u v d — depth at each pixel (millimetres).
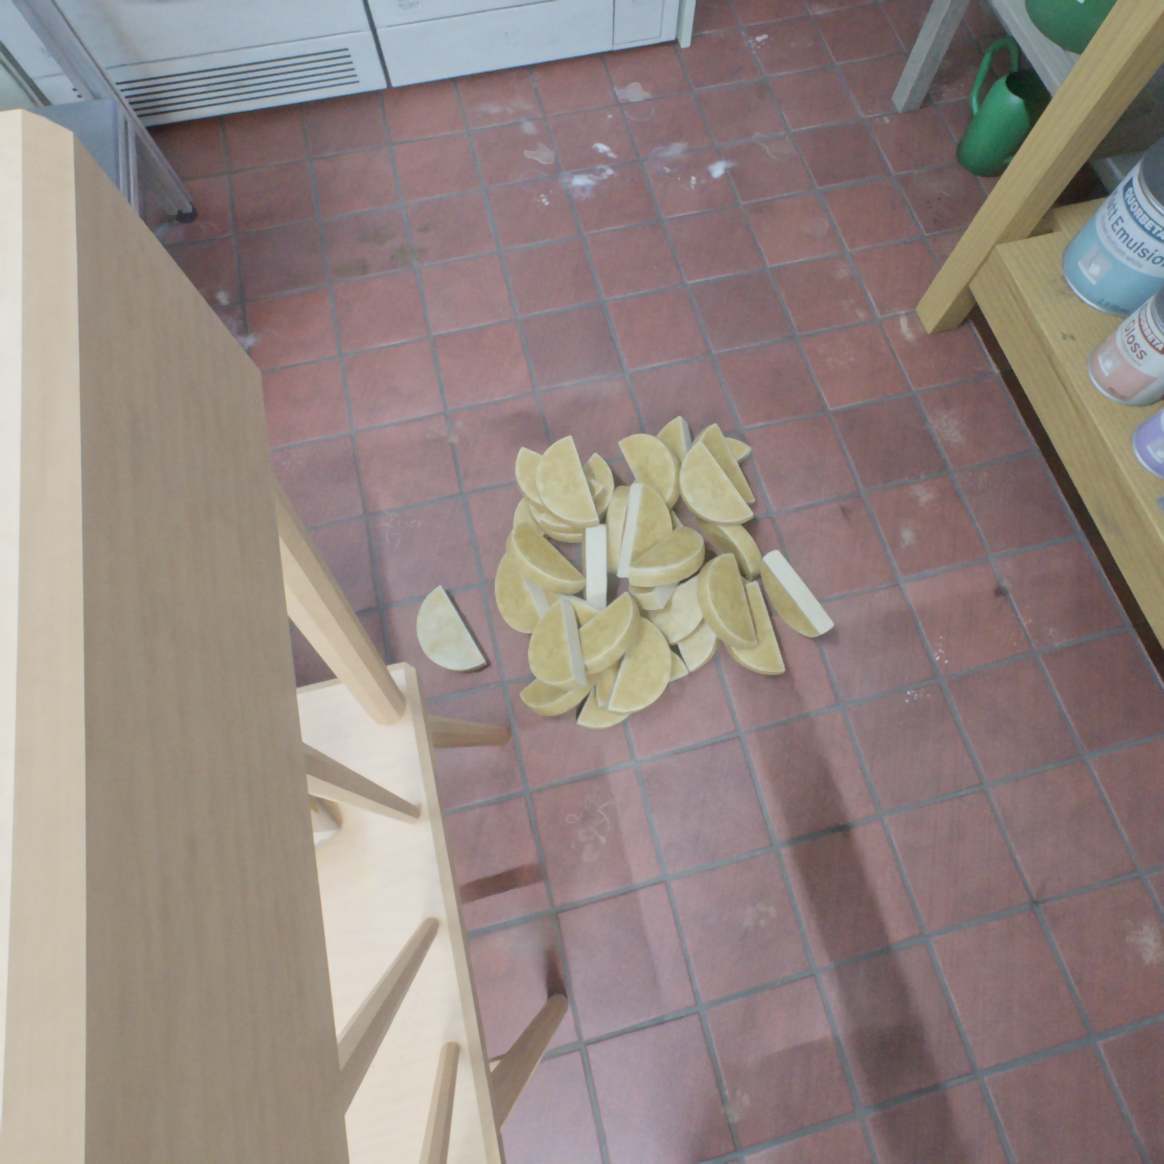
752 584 994
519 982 873
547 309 1216
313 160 1325
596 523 939
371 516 1082
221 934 120
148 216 1272
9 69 1195
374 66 1323
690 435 1135
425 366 1174
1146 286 914
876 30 1461
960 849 931
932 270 1255
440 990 475
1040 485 1115
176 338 159
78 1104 84
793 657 1015
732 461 1054
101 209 140
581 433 1133
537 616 964
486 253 1256
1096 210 1033
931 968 884
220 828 128
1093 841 937
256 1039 123
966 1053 854
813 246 1270
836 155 1344
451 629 993
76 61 999
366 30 1265
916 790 955
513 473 1108
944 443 1137
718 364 1183
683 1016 863
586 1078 841
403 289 1225
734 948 888
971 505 1101
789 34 1455
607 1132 822
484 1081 463
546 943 888
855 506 1097
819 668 1010
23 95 1220
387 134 1350
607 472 1019
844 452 1131
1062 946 894
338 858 502
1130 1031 865
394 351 1183
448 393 1155
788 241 1273
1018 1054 854
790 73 1420
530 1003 865
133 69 1230
